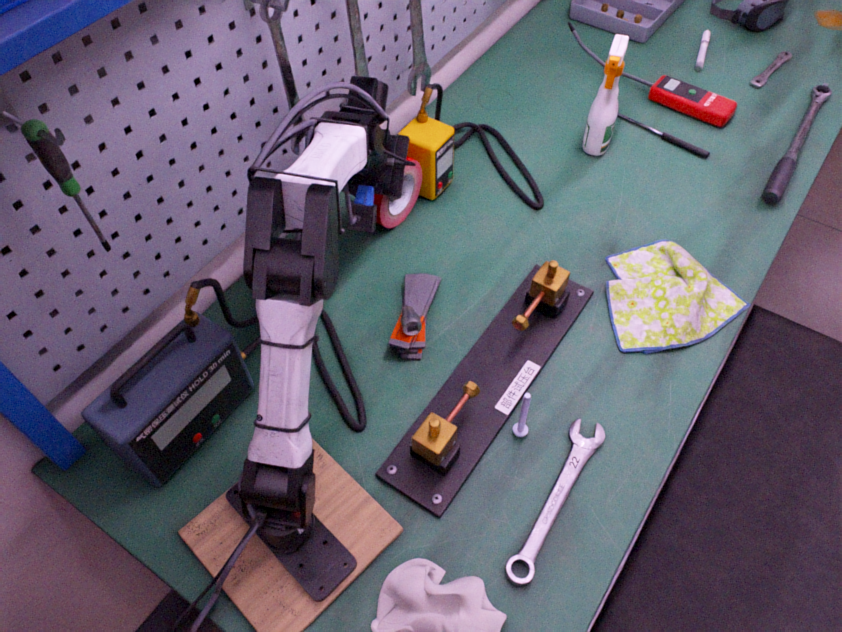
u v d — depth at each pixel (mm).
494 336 1074
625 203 1259
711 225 1221
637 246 1195
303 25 969
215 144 930
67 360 885
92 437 993
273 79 967
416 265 1179
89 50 716
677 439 973
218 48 859
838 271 2183
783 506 1724
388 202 1165
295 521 822
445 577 865
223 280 1142
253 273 731
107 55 736
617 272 1155
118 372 1030
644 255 1176
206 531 897
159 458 901
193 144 948
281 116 1018
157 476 916
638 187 1283
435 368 1052
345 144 824
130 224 869
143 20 753
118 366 1024
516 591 853
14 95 672
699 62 1492
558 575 864
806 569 1631
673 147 1349
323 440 983
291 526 819
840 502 1727
